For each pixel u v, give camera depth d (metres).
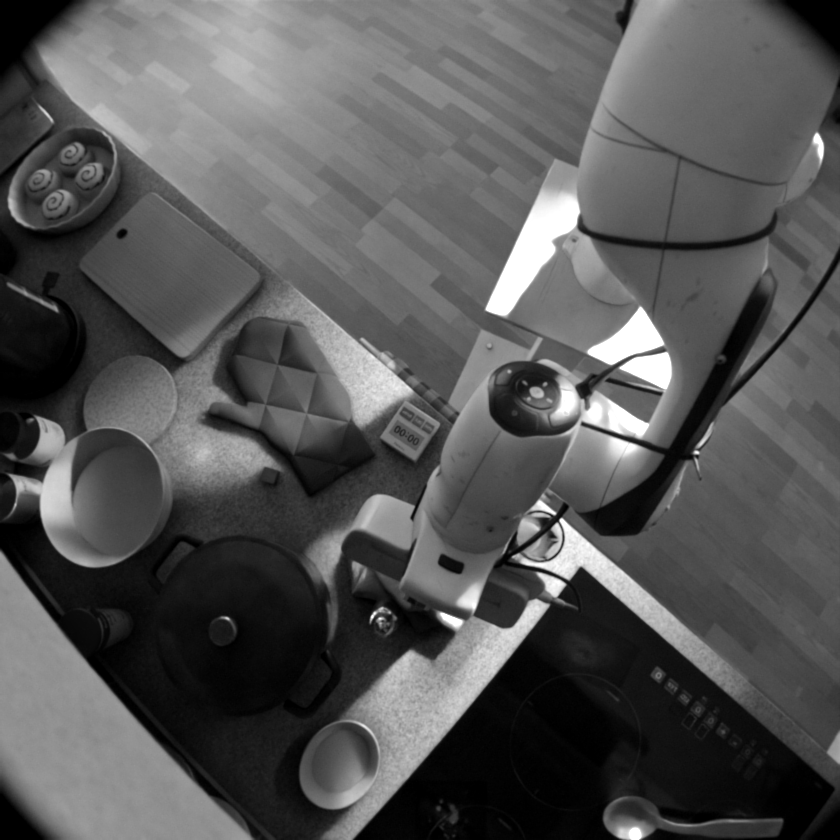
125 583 0.688
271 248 1.818
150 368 0.752
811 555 1.588
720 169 0.203
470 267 1.810
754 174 0.203
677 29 0.179
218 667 0.558
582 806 0.624
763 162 0.198
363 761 0.637
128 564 0.695
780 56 0.163
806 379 1.734
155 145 1.931
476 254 1.823
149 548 0.701
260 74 2.022
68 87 2.026
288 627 0.573
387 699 0.661
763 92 0.175
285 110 1.972
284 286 0.797
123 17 2.141
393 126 1.955
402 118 1.965
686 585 1.565
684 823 0.617
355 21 2.103
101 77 2.034
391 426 0.726
